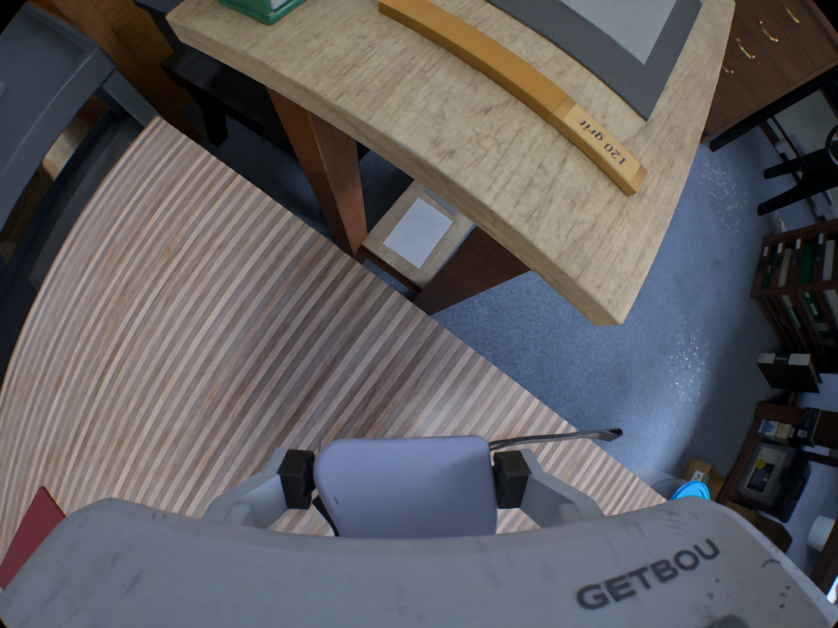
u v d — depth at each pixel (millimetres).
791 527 1339
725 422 1217
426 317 267
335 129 340
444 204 864
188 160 245
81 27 346
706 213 1240
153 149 240
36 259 457
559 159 176
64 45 183
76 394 223
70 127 700
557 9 181
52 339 220
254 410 248
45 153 184
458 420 267
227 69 610
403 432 262
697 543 56
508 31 177
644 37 190
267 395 249
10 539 192
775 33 575
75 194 473
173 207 243
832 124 941
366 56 164
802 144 1209
